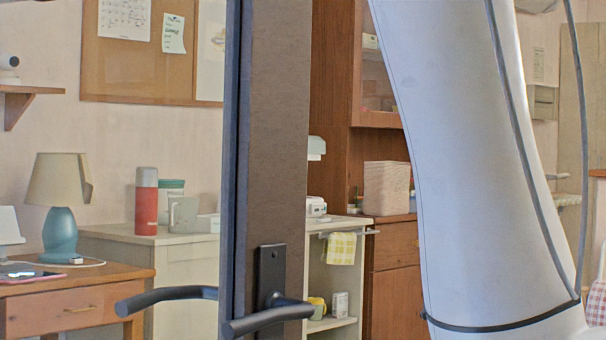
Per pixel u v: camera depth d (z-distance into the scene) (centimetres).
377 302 400.4
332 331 400.5
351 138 451.5
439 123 69.6
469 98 68.4
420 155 72.0
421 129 70.8
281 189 99.5
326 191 410.8
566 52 635.8
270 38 97.1
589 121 626.7
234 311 96.6
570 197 568.5
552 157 636.3
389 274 406.7
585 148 69.5
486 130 69.1
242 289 95.9
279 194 99.3
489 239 70.5
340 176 406.3
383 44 70.8
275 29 97.6
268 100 97.3
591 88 625.6
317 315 395.3
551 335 72.0
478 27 67.2
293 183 101.0
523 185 70.7
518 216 70.6
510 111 58.5
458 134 69.3
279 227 99.5
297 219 101.8
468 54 67.5
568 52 634.9
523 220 70.7
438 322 74.5
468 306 72.0
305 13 101.3
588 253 627.9
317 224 361.8
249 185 95.6
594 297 227.7
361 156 458.6
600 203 404.7
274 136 98.3
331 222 370.0
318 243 404.4
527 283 71.0
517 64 70.1
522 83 70.9
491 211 70.3
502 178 70.0
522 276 70.8
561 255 72.8
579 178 631.3
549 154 632.2
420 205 74.1
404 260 415.5
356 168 455.8
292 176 100.8
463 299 72.2
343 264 363.6
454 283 72.3
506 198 70.2
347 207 416.5
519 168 70.5
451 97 68.5
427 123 70.1
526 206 70.8
